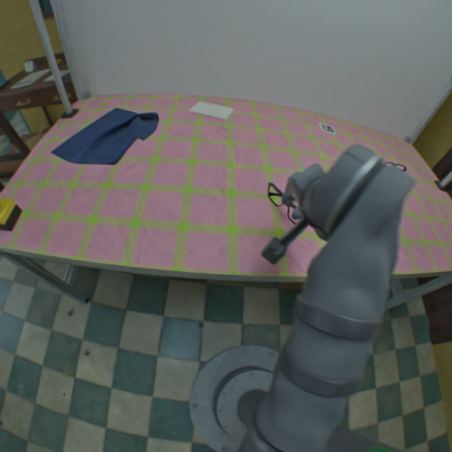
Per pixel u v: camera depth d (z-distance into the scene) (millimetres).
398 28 476
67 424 638
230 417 654
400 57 564
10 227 410
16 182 506
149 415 728
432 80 593
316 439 110
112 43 632
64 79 858
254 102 843
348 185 136
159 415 733
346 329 119
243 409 599
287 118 789
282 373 147
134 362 859
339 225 141
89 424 660
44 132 1074
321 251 152
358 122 870
